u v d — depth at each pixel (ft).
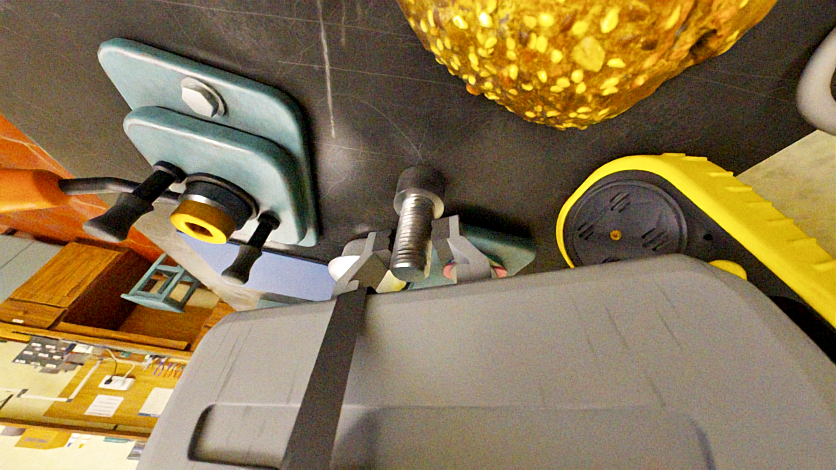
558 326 0.211
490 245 0.555
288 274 0.905
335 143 0.429
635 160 0.328
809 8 0.240
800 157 0.343
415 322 0.257
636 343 0.186
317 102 0.371
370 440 0.208
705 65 0.288
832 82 0.287
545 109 0.261
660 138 0.367
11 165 4.399
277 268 0.869
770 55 0.273
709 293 0.189
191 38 0.315
